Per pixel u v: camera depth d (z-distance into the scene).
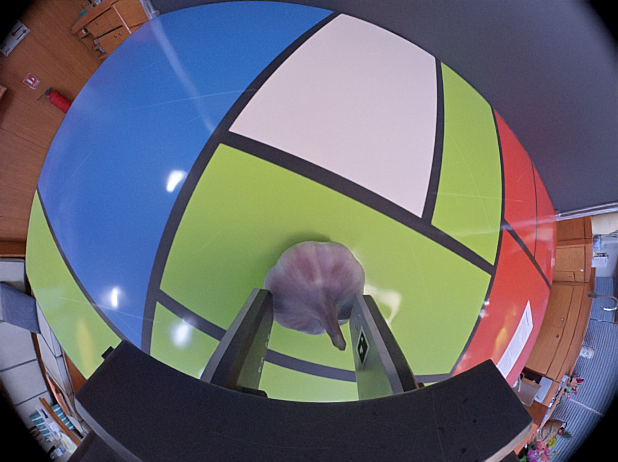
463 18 0.086
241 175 0.129
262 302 0.073
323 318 0.073
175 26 0.148
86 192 0.107
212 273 0.119
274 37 0.153
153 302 0.109
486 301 0.140
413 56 0.174
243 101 0.137
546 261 0.177
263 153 0.133
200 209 0.123
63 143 0.099
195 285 0.116
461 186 0.150
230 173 0.128
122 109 0.123
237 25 0.153
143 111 0.126
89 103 0.115
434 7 0.098
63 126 0.100
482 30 0.082
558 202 0.186
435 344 0.128
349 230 0.132
